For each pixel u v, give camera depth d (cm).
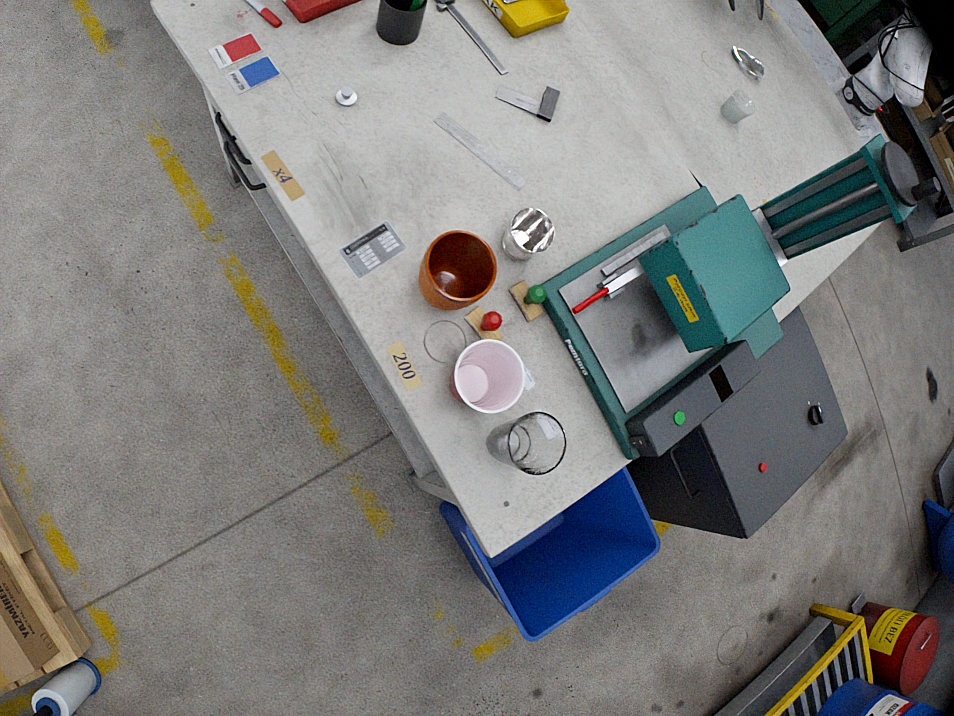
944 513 161.4
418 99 96.1
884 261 183.5
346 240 94.3
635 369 88.6
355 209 94.6
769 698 164.4
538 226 90.3
